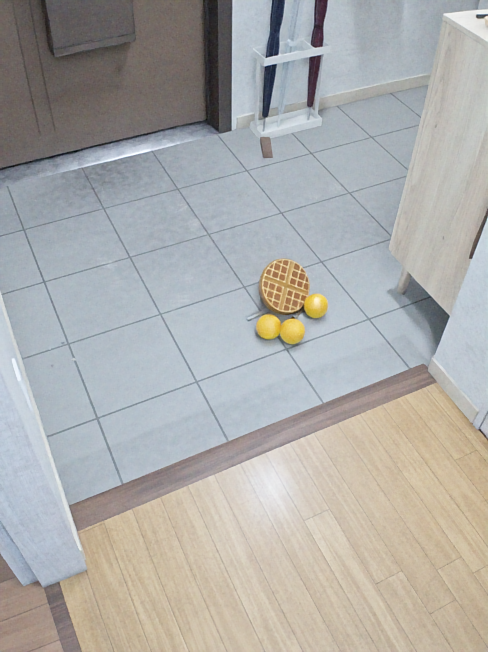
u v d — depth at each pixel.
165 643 1.385
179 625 1.411
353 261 2.216
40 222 2.333
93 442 1.720
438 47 1.530
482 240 1.511
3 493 1.132
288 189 2.488
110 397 1.818
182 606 1.439
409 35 2.819
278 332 1.938
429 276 1.873
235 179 2.527
